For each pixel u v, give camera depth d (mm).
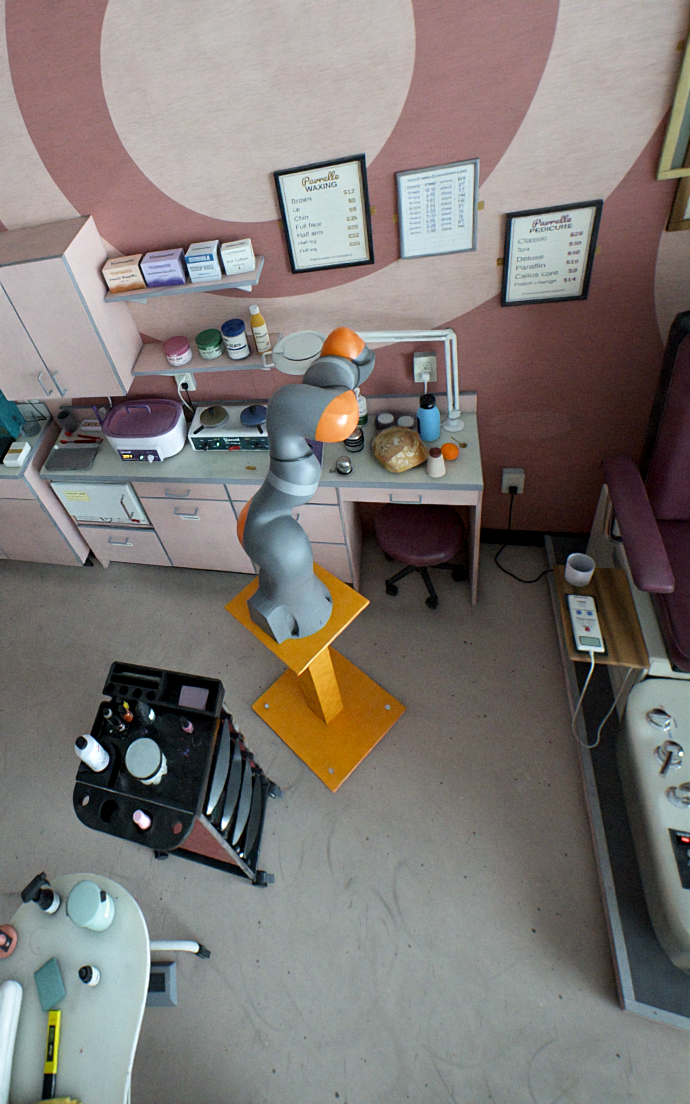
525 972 1796
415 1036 1776
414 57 1568
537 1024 1717
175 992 2015
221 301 2292
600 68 1472
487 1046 1718
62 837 2475
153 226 2151
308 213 1938
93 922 1568
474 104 1602
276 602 1835
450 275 1952
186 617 3019
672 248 1703
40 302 2181
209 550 2901
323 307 2177
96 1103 1399
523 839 2011
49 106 1954
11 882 2417
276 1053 1842
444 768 2223
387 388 2348
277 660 2713
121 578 3322
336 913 2030
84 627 3171
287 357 2051
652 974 1644
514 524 2667
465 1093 1671
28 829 2540
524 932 1856
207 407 2634
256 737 2510
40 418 3109
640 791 1680
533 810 2056
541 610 2504
